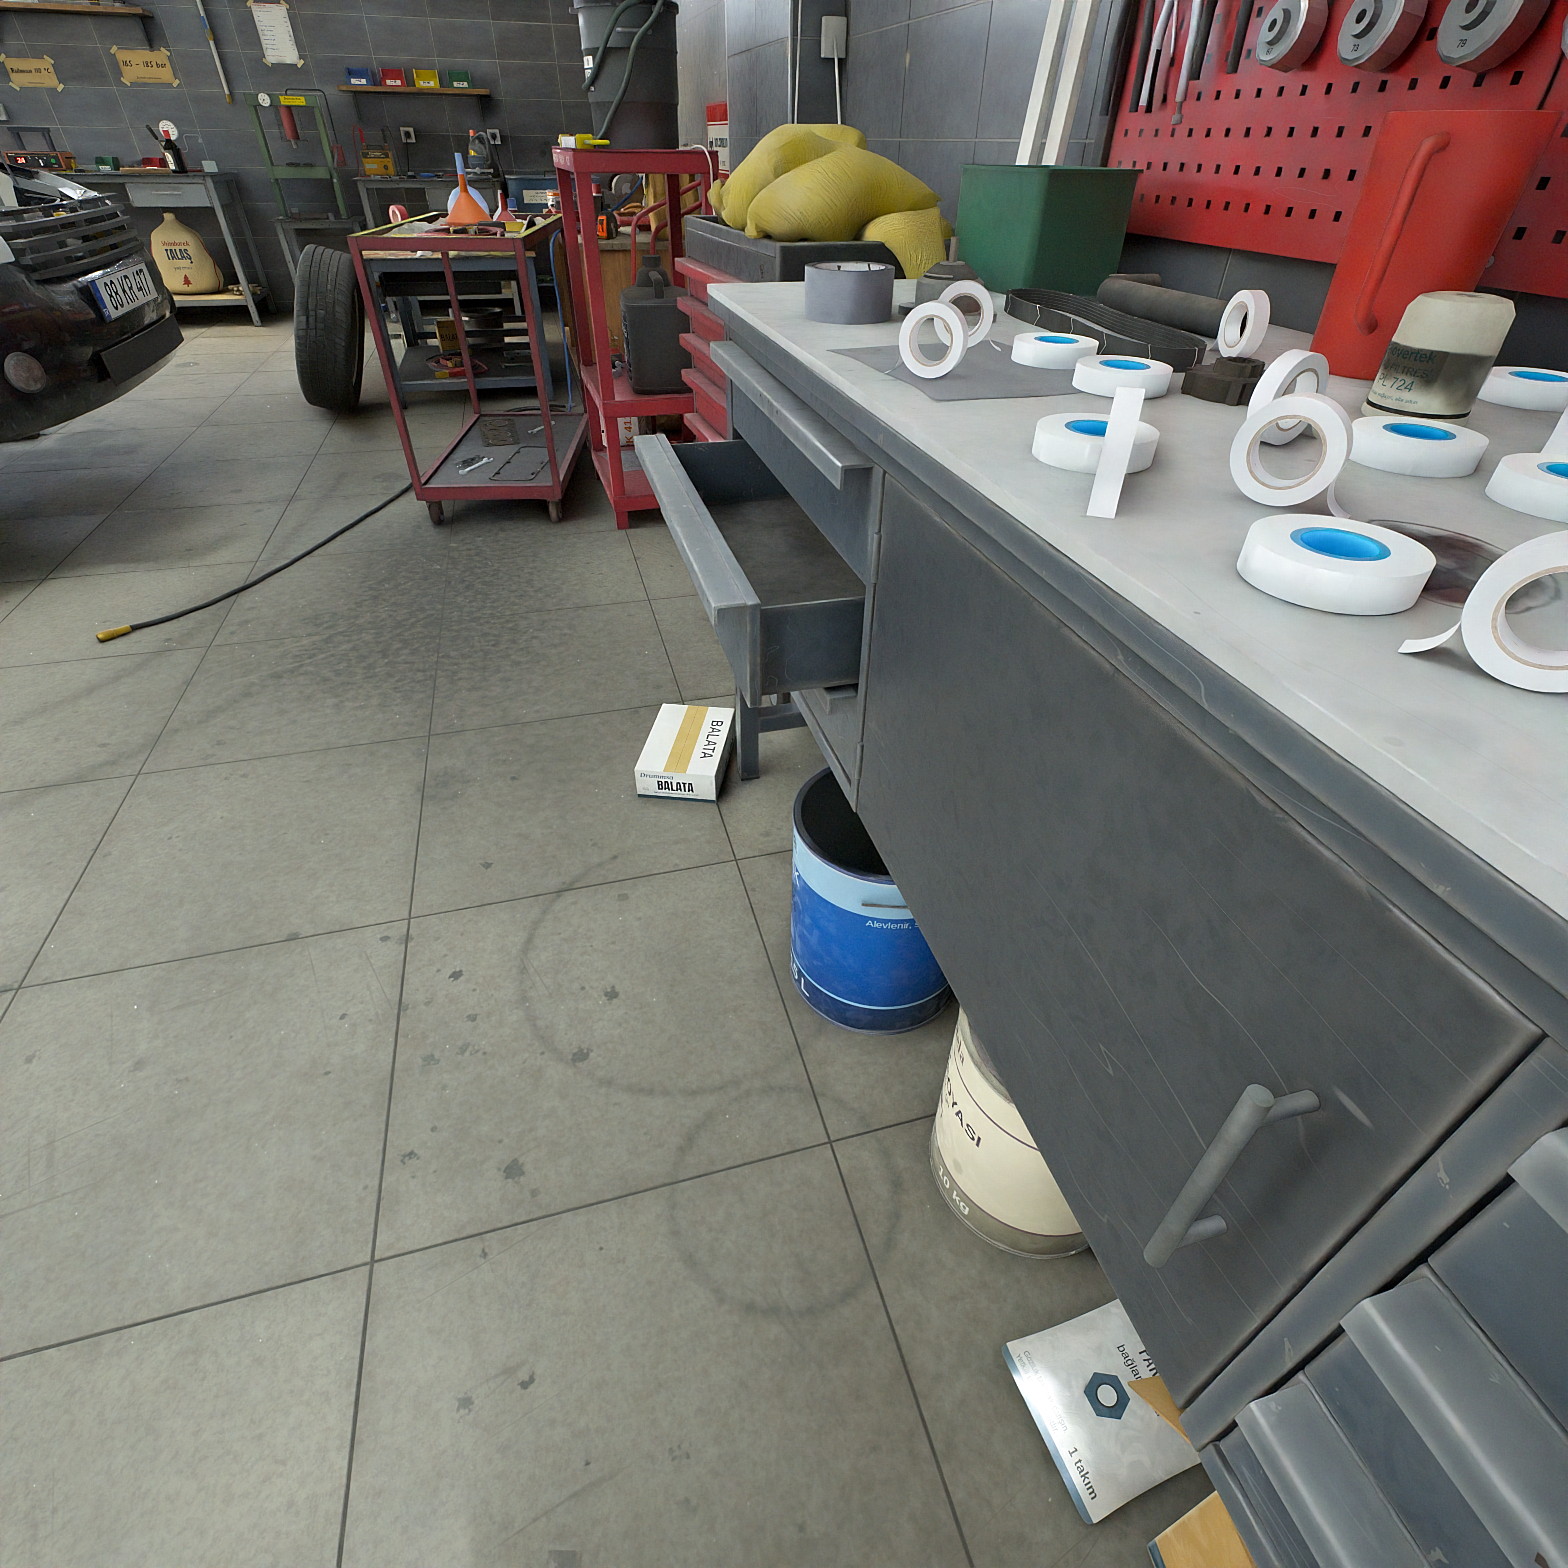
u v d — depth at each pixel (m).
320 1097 1.204
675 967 1.401
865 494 0.831
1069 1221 0.983
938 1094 1.220
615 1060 1.258
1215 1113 0.463
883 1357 0.955
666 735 1.816
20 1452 0.878
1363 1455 0.398
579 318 3.031
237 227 6.081
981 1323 0.984
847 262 1.049
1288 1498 0.404
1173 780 0.453
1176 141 1.159
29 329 2.277
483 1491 0.857
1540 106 0.754
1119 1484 0.848
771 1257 1.039
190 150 5.776
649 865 1.597
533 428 3.492
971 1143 0.986
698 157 2.389
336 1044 1.274
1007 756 0.631
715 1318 0.985
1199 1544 0.733
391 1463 0.874
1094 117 1.337
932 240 1.432
